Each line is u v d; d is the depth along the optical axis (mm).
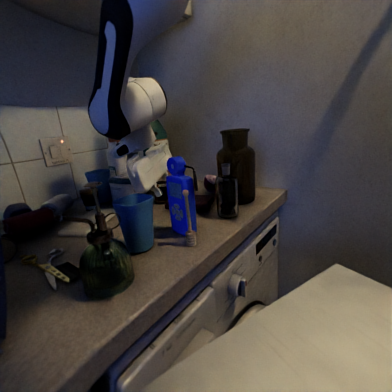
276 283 823
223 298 525
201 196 674
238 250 564
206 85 828
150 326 333
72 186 832
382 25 548
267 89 708
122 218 429
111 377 318
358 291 338
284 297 336
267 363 252
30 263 455
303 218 747
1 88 679
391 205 607
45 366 264
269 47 675
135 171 604
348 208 663
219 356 262
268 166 770
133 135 617
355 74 581
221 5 726
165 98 559
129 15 365
